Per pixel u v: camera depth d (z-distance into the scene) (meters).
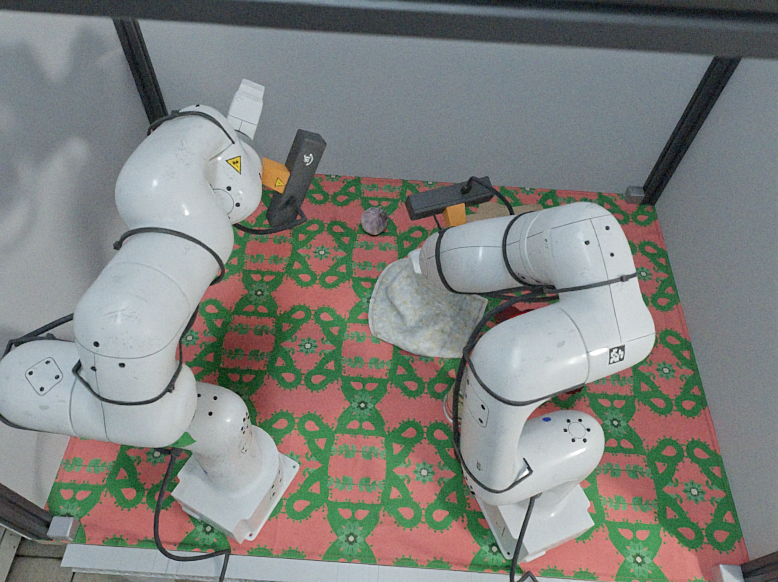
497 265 0.649
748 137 0.953
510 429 0.555
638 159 1.213
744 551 0.887
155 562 0.858
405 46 1.037
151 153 0.526
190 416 0.530
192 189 0.527
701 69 1.040
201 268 0.518
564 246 0.545
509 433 0.560
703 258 1.064
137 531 0.878
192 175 0.530
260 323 1.083
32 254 0.820
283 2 0.177
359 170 1.284
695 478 0.947
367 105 1.144
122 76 1.049
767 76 0.915
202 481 0.847
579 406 1.010
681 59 1.026
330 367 1.038
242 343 1.059
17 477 0.821
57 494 0.904
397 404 1.002
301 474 0.932
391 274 1.126
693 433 0.989
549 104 1.117
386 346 1.064
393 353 1.057
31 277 0.821
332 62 1.072
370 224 1.181
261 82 1.116
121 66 1.042
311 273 1.150
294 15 0.180
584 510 0.840
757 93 0.937
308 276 1.146
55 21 0.838
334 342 1.066
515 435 0.565
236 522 0.817
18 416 0.506
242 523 0.834
